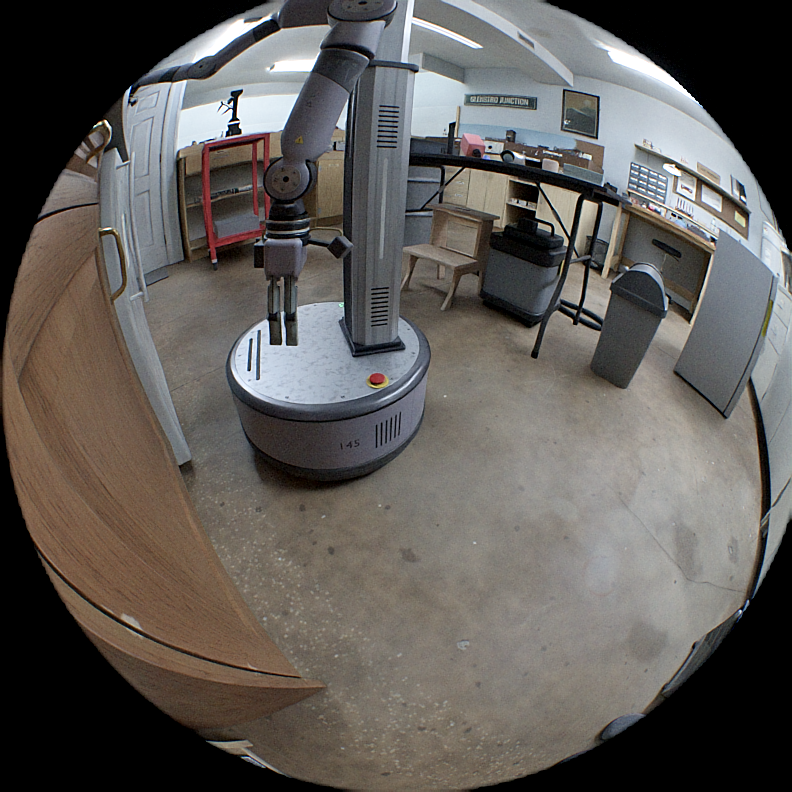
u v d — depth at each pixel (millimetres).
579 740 215
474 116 3099
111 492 151
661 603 484
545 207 2646
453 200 3358
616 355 1140
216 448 831
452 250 1717
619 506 746
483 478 829
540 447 921
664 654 349
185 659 95
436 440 926
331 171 2672
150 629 86
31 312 67
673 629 403
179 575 210
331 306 964
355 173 535
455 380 1148
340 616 530
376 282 677
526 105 2550
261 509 705
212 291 1702
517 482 820
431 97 3304
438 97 3239
